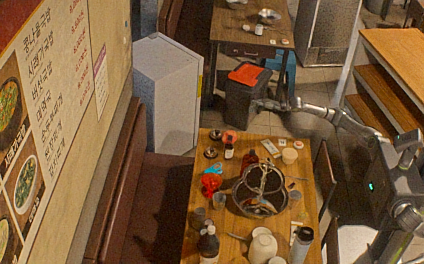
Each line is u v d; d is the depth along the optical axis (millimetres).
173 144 3598
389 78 3843
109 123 2320
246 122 3987
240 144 2868
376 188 2383
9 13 1003
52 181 1443
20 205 1184
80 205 1891
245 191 2469
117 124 2508
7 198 1095
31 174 1253
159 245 2585
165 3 3831
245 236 2351
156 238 2619
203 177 2530
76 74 1599
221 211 2463
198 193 2546
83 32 1623
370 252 2859
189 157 3134
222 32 3888
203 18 4617
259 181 2356
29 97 1191
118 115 2511
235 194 2447
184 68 3218
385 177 2276
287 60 3920
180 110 3438
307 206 2530
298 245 2100
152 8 3520
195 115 3628
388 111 3524
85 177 1940
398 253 2587
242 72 3849
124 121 2671
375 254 2781
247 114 3919
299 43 4959
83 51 1653
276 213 2354
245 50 3843
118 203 2264
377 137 2502
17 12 1046
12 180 1121
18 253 1181
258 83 3816
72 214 1779
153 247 2571
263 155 2810
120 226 2347
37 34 1194
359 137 2643
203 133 2918
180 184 2946
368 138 2573
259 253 2149
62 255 1671
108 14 2048
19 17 1062
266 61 4122
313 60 4858
